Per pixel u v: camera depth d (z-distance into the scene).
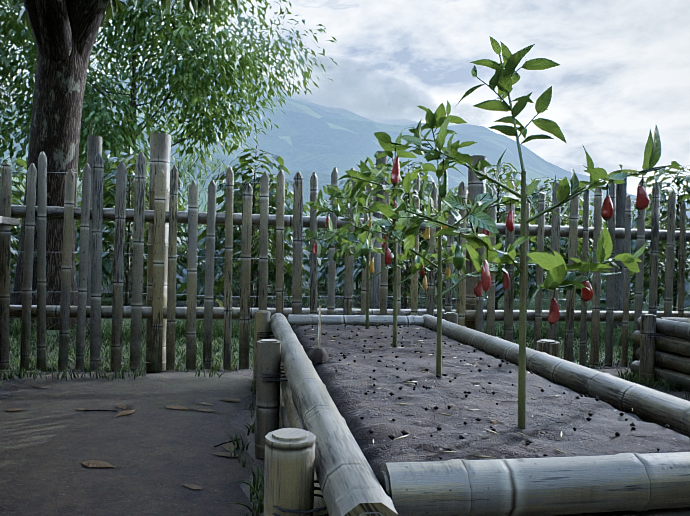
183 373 2.889
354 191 1.613
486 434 1.022
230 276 2.852
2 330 2.693
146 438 1.854
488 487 0.753
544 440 1.023
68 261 2.735
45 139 4.272
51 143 4.282
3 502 1.348
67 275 2.735
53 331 4.240
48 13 4.088
